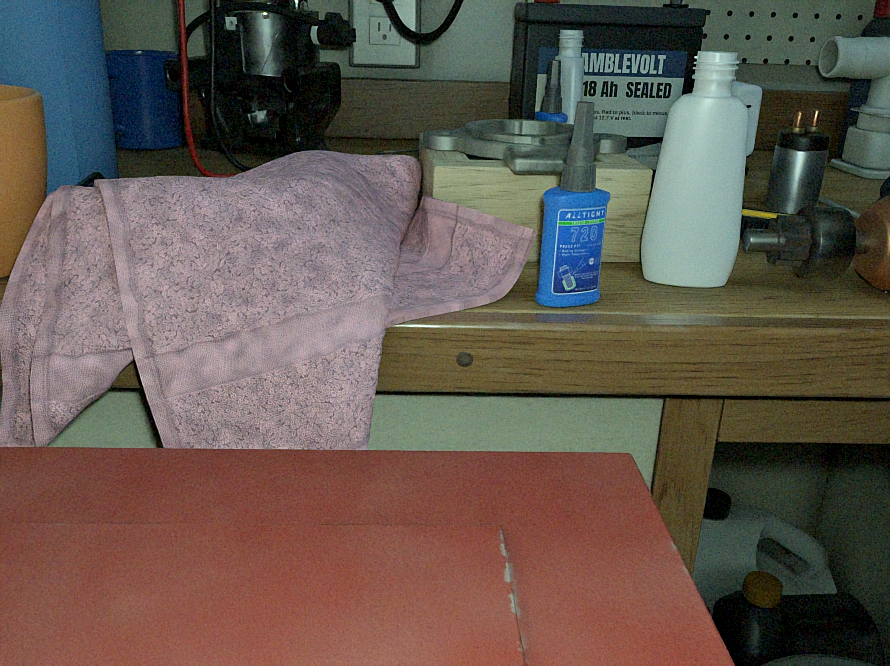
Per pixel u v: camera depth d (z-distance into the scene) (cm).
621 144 57.3
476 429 50.1
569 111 78.1
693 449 50.8
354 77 97.1
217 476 29.2
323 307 42.3
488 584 23.9
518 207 52.4
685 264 49.5
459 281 48.5
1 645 21.1
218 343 41.8
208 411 42.1
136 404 48.7
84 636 21.5
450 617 22.5
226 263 42.4
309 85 77.8
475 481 29.4
